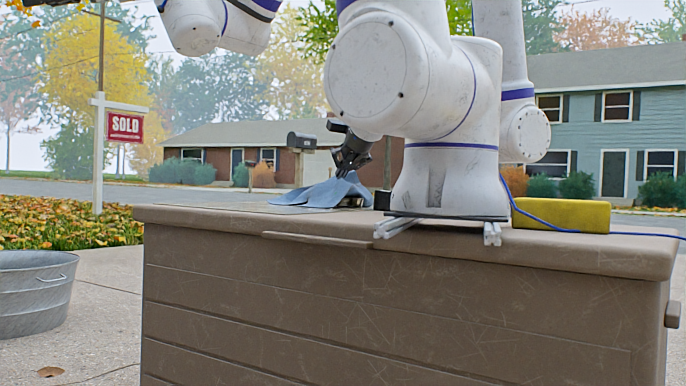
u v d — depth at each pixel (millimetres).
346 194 1407
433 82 694
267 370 1089
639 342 728
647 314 723
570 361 772
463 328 859
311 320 1023
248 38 1158
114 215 7123
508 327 824
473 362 850
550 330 790
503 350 824
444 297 881
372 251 955
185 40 1028
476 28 1504
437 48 711
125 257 3918
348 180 1519
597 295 756
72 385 1548
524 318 811
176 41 1024
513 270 820
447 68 722
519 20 1463
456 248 848
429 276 895
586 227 910
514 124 1441
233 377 1135
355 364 970
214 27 1036
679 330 2416
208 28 1027
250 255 1114
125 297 2662
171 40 1030
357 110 712
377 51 694
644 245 749
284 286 1064
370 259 957
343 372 984
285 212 1144
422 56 668
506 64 1462
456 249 848
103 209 8180
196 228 1208
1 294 1900
